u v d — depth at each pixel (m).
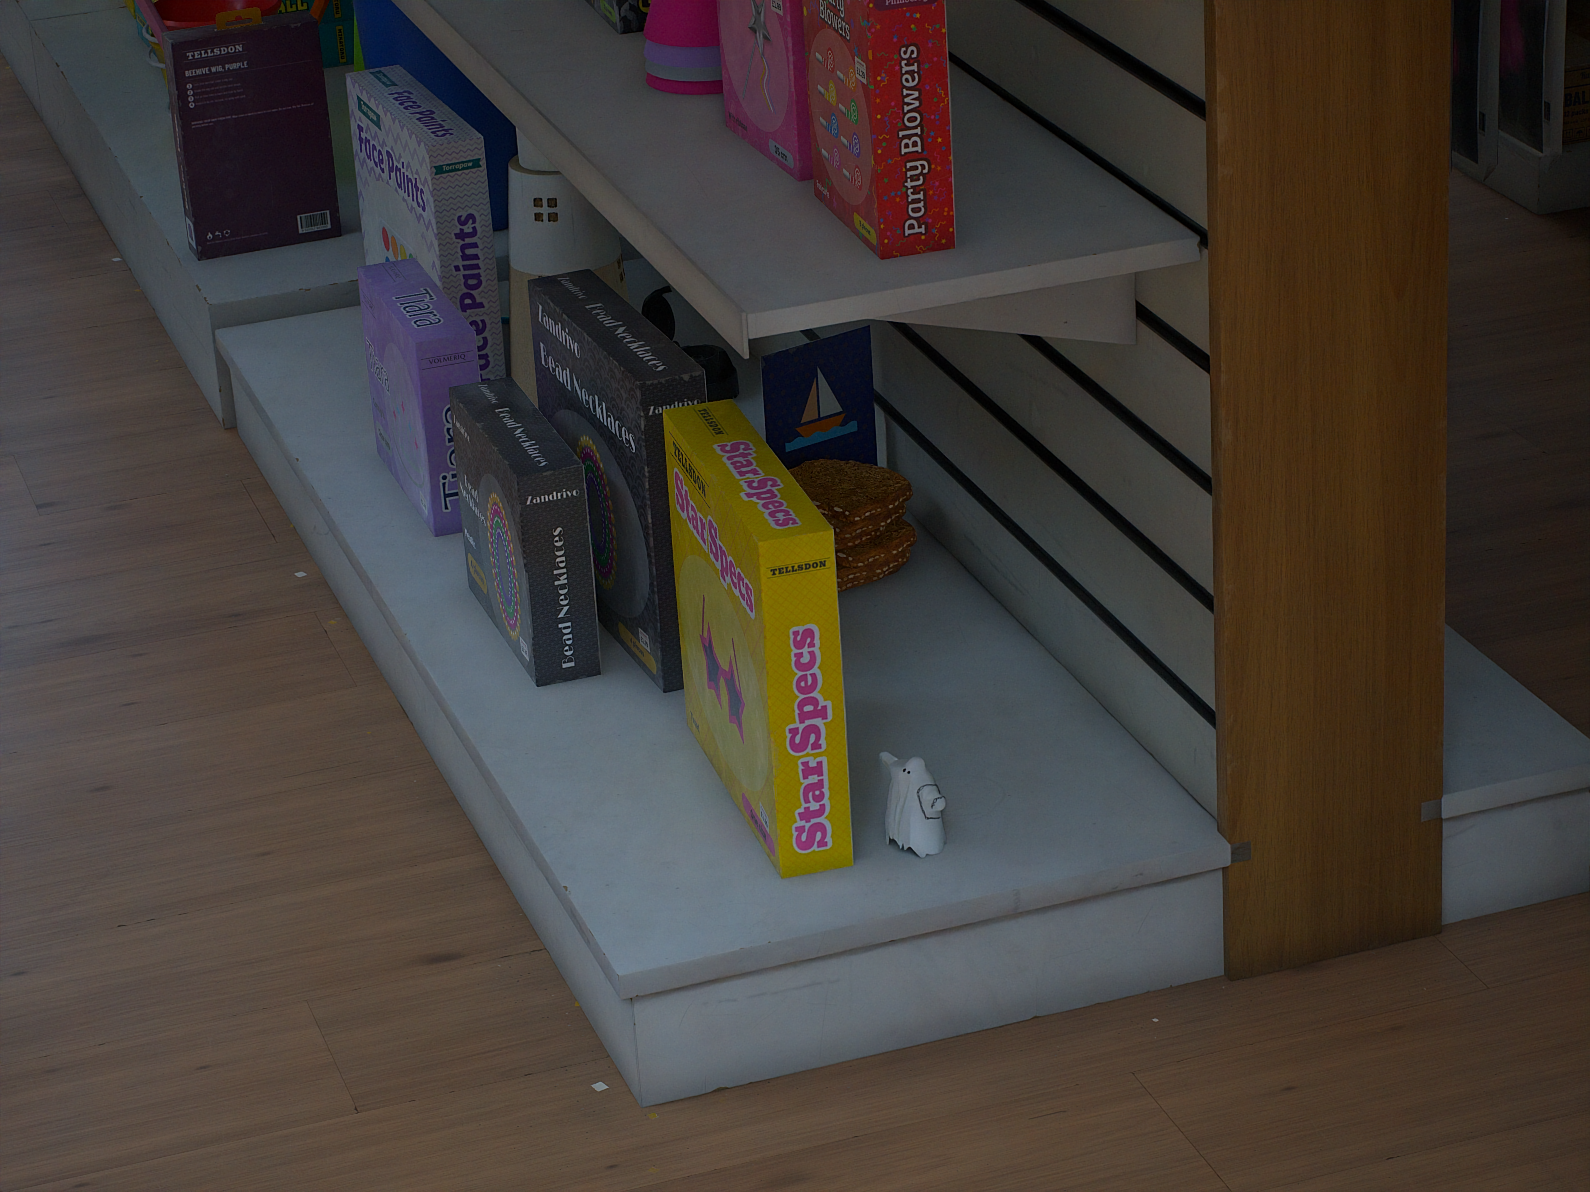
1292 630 3.040
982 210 3.016
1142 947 3.121
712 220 3.033
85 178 5.195
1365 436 2.995
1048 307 3.058
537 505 3.367
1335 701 3.078
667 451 3.235
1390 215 2.929
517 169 3.962
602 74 3.415
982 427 3.489
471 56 3.518
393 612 3.601
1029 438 3.416
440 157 3.942
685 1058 3.020
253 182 4.469
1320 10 2.845
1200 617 3.076
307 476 3.920
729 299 2.860
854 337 3.709
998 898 3.045
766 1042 3.039
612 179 3.142
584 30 3.546
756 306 2.848
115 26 5.428
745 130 3.206
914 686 3.390
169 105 4.672
